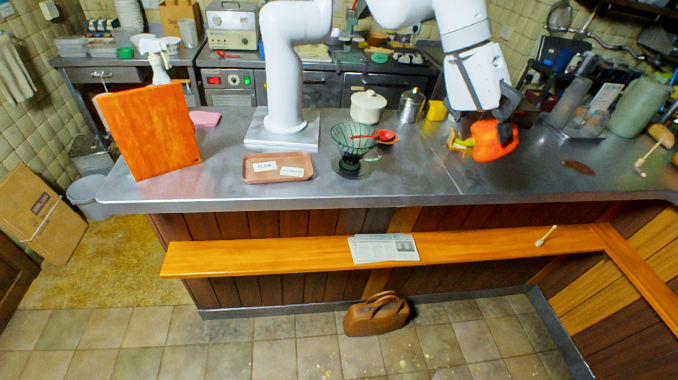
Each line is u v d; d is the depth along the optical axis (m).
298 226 0.917
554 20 1.625
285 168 0.700
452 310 1.478
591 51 1.761
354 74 1.791
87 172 1.704
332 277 1.178
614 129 1.019
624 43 1.757
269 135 0.785
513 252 0.977
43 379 1.097
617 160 0.881
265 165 0.702
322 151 0.770
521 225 1.066
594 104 1.007
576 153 0.885
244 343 1.288
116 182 0.626
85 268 1.476
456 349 1.336
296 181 0.675
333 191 0.660
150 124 0.571
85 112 1.761
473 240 1.003
